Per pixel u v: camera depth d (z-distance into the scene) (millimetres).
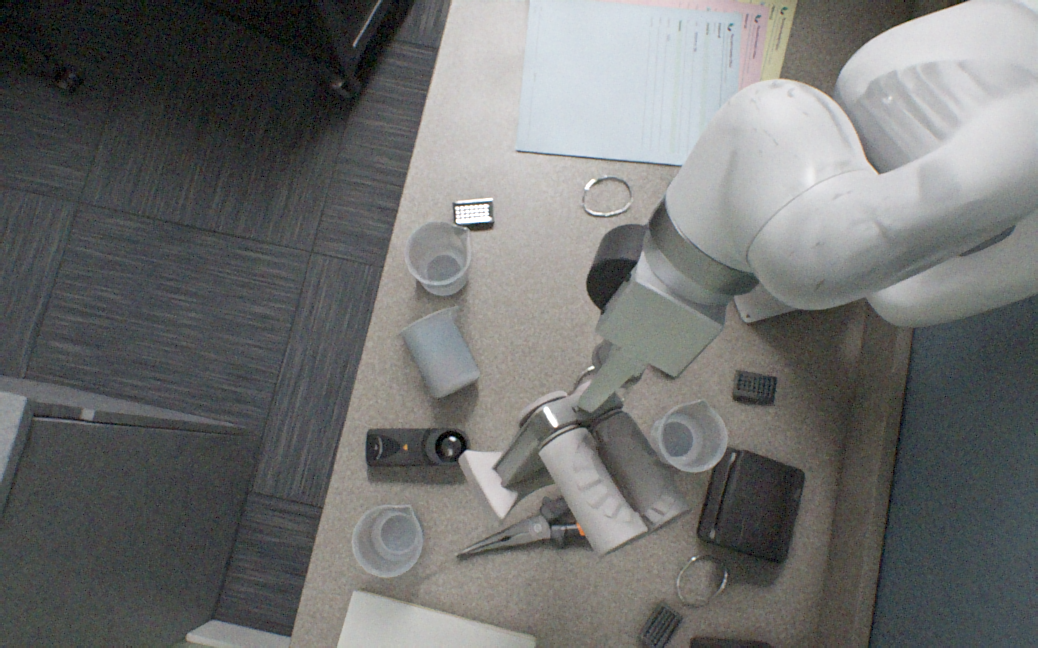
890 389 836
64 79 1897
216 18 1976
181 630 1586
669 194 432
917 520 760
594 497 539
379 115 1938
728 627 884
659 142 968
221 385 1834
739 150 383
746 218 384
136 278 1872
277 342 1850
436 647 859
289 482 1801
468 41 991
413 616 864
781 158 369
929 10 944
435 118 975
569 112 974
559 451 556
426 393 923
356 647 859
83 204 1899
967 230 368
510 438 915
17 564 980
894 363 840
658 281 447
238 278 1873
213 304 1863
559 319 937
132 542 1283
